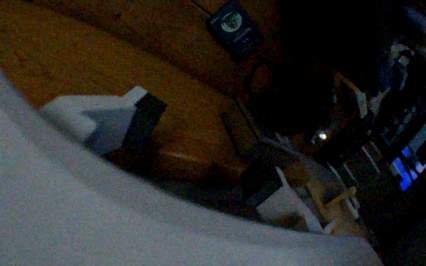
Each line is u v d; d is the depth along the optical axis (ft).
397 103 12.850
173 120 0.574
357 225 2.194
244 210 0.737
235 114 0.802
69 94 0.317
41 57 0.278
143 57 0.740
